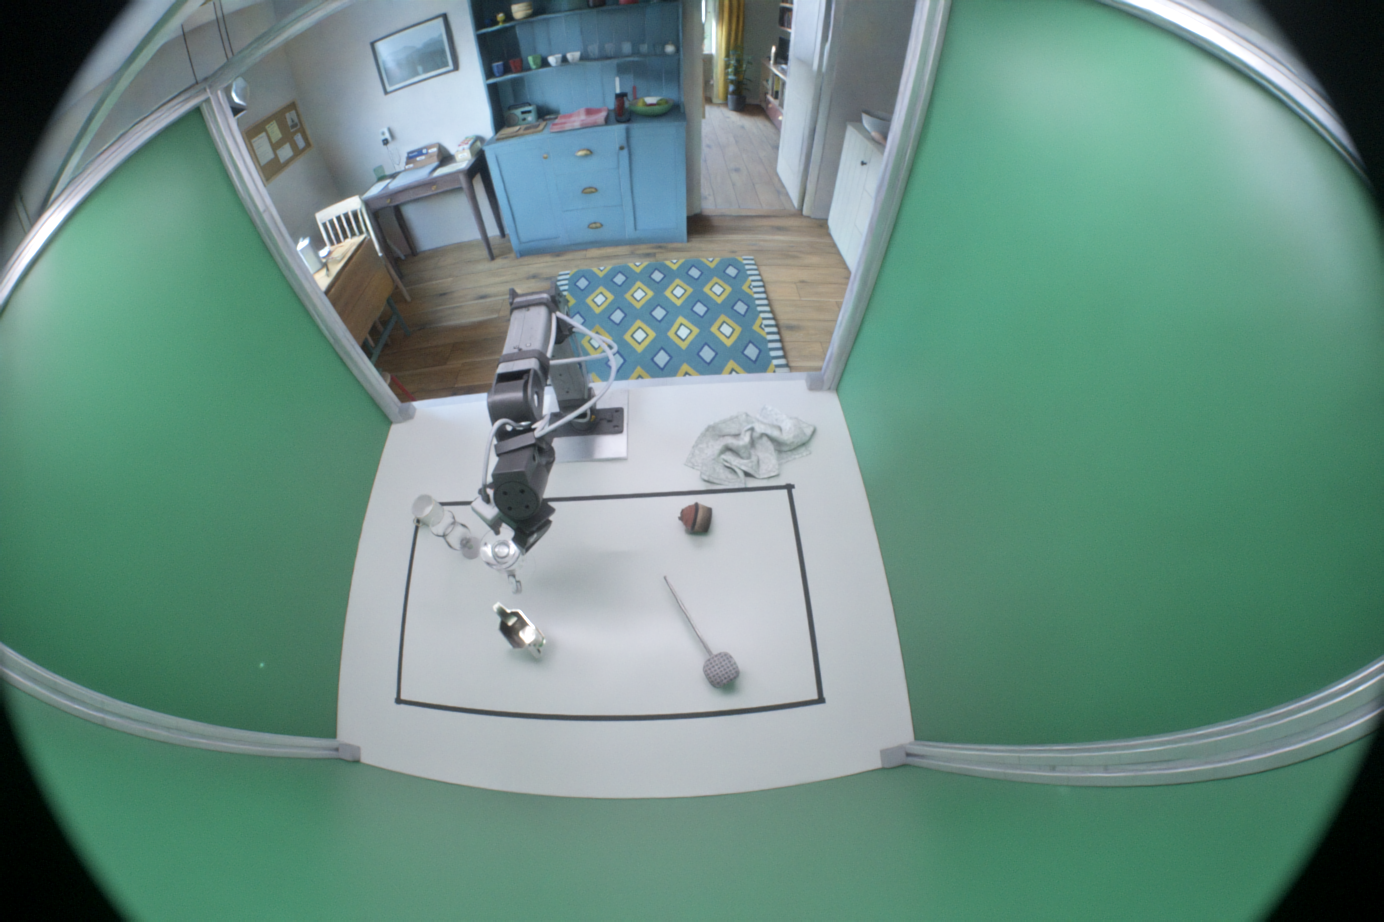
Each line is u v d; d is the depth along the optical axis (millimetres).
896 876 236
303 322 710
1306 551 87
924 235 622
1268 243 92
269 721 489
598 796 670
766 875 295
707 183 3301
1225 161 101
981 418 551
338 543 834
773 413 1065
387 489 995
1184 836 80
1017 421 473
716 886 280
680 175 2316
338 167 2082
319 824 260
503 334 2333
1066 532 389
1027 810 269
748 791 679
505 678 781
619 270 2599
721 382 1166
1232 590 161
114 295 205
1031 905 120
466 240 2931
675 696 776
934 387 671
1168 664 219
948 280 583
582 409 567
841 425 1094
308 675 642
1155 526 260
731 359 2202
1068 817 211
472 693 760
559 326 729
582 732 735
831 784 639
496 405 523
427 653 795
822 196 2845
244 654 480
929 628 703
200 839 96
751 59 4289
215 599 440
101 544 206
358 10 1129
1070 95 239
